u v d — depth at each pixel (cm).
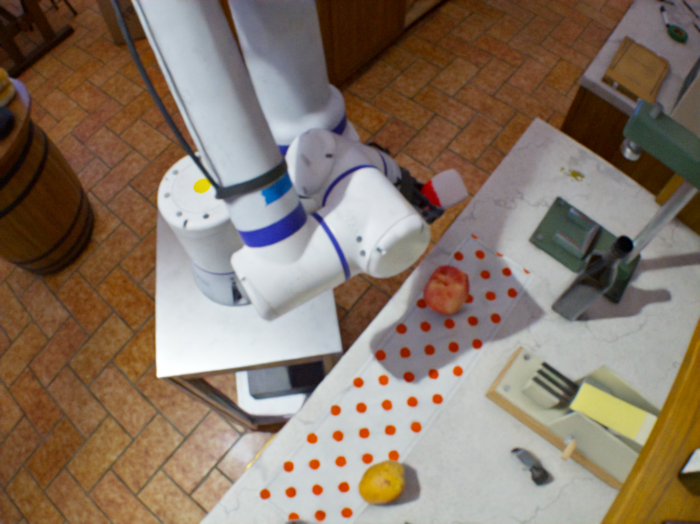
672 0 148.1
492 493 82.1
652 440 40.7
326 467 84.8
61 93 252.0
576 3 282.5
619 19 277.4
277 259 58.5
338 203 63.2
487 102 238.5
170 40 44.2
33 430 172.0
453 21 267.4
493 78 246.2
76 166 227.0
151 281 199.5
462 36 261.2
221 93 47.9
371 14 210.7
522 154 113.0
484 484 82.9
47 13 293.6
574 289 85.7
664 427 40.5
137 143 231.3
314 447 86.3
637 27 138.4
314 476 84.1
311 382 156.3
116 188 220.1
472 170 220.3
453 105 237.3
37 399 177.6
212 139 50.3
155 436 172.8
